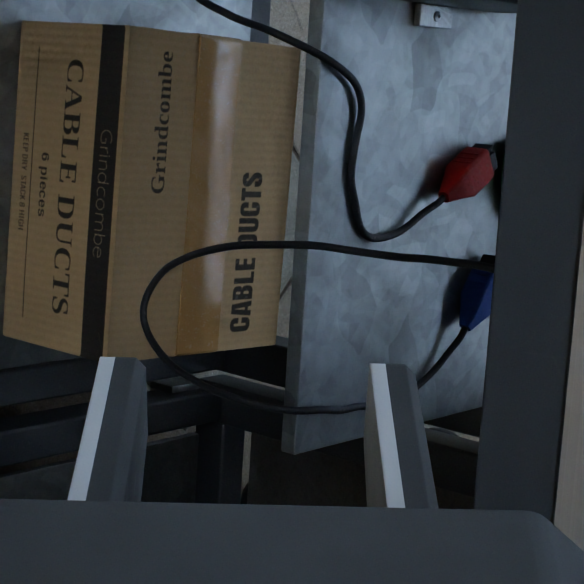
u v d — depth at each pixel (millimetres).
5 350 1175
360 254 931
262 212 1199
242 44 1151
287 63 1196
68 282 1113
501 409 547
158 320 1125
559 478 527
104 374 269
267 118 1187
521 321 538
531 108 528
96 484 236
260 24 931
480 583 203
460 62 1054
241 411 1390
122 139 1066
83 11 1184
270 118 1190
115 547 207
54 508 213
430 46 1022
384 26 978
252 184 1184
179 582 202
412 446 250
